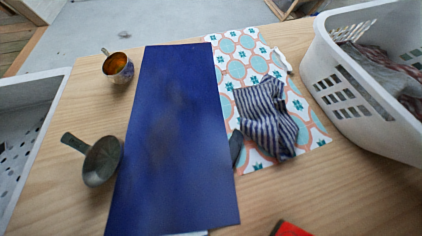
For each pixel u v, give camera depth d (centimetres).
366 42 58.0
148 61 52.7
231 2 210.8
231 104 43.7
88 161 32.3
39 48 149.8
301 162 35.3
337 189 32.4
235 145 36.2
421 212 30.5
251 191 31.9
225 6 204.1
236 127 39.7
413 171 34.7
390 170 34.7
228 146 36.0
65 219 28.8
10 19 176.8
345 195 31.8
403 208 30.8
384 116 34.7
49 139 37.1
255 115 39.9
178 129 38.7
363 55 50.6
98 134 38.1
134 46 154.4
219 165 34.0
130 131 37.9
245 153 36.1
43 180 32.3
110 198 30.7
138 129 38.5
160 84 46.2
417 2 47.0
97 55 54.0
